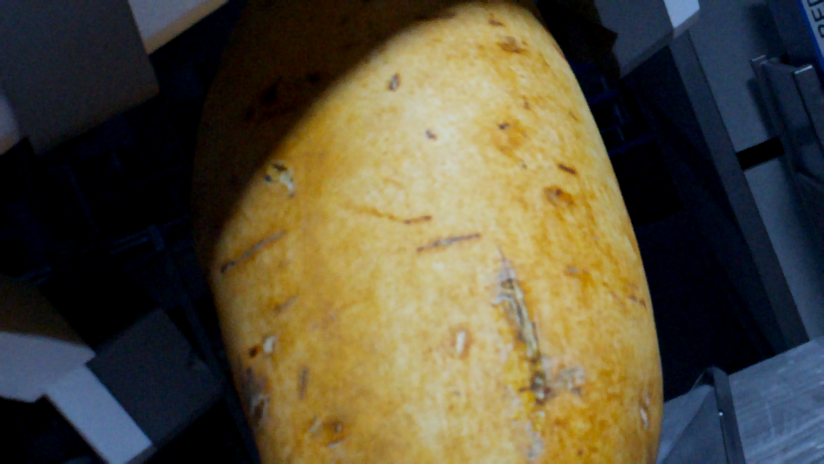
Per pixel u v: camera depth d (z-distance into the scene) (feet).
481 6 0.570
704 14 7.097
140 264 9.970
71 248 10.063
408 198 0.501
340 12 0.557
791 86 6.056
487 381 0.477
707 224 11.232
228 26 27.378
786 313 7.272
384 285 0.487
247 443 10.830
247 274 0.516
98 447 0.523
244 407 0.526
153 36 0.455
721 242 10.069
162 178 16.831
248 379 0.507
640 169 22.053
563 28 0.655
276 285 0.504
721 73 7.133
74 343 0.508
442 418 0.472
